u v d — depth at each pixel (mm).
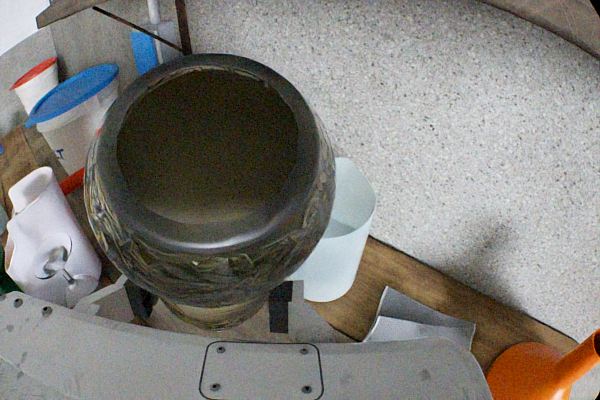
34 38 948
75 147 542
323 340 106
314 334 109
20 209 346
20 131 926
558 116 218
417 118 335
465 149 316
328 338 107
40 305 95
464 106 289
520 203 299
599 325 264
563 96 203
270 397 76
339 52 347
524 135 257
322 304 412
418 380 78
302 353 90
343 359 88
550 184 260
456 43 256
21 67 956
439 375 78
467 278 411
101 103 536
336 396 76
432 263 442
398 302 399
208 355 88
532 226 300
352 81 361
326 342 105
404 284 424
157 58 503
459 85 280
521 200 296
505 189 305
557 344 310
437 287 415
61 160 565
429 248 430
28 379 64
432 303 398
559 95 206
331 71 370
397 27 285
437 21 254
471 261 391
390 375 81
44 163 709
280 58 405
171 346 90
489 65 245
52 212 327
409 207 415
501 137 278
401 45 296
